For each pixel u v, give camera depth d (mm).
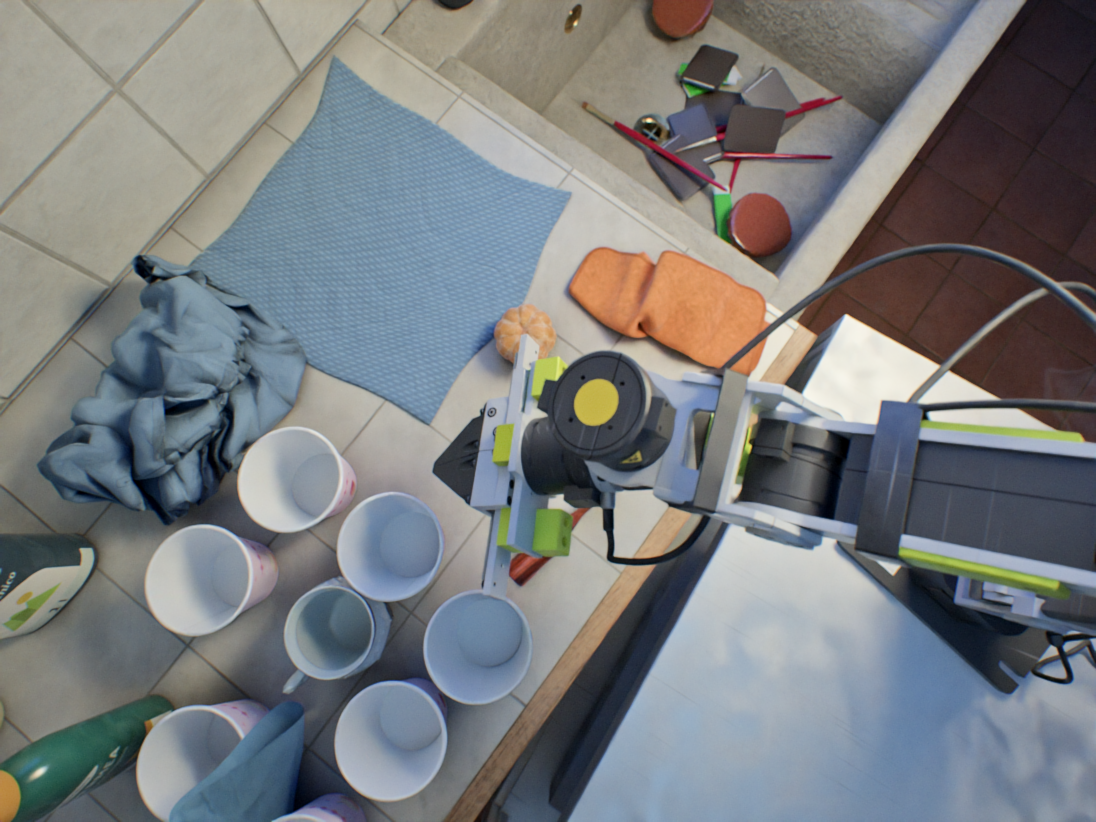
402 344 696
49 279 643
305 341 696
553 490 481
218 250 714
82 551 637
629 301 682
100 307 706
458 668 605
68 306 680
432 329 698
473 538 662
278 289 707
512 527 465
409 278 708
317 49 746
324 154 733
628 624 1369
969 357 1613
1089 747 645
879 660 660
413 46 801
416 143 734
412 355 694
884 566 666
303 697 638
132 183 654
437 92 746
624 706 687
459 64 798
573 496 466
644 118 1113
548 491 484
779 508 391
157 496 633
